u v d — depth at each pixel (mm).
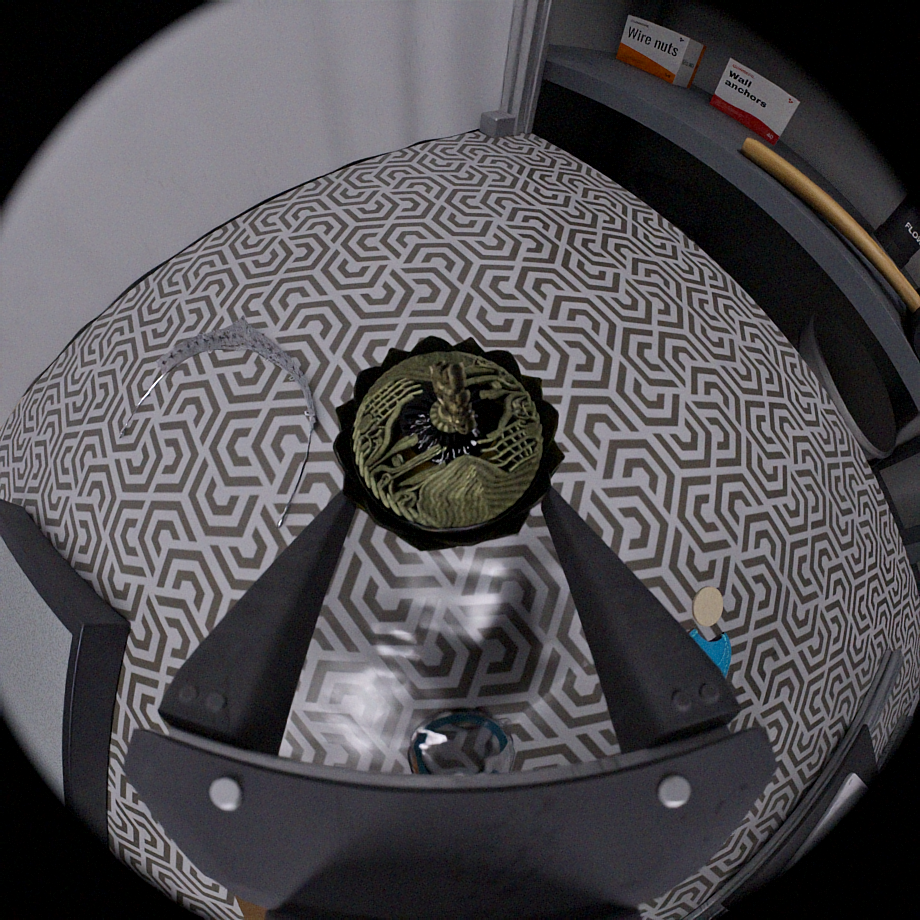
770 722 148
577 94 511
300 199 266
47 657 100
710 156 236
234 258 239
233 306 222
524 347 220
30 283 141
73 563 156
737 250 598
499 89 282
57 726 86
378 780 51
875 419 379
